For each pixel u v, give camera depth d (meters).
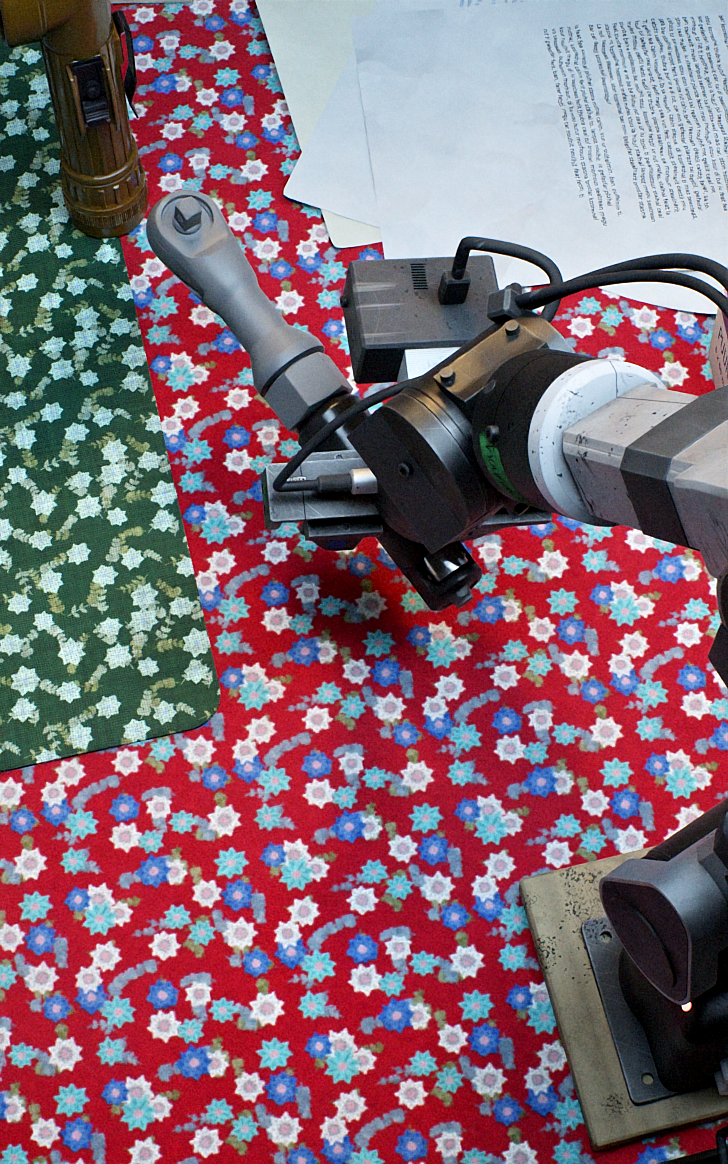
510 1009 0.976
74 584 1.085
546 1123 0.949
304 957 0.990
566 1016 0.960
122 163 1.149
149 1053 0.968
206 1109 0.955
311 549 1.095
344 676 1.060
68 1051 0.969
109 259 1.185
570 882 0.991
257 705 1.053
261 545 1.096
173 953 0.991
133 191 1.171
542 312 0.874
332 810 1.025
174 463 1.121
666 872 0.804
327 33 1.265
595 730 1.043
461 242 0.890
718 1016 0.871
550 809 1.024
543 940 0.978
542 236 1.187
